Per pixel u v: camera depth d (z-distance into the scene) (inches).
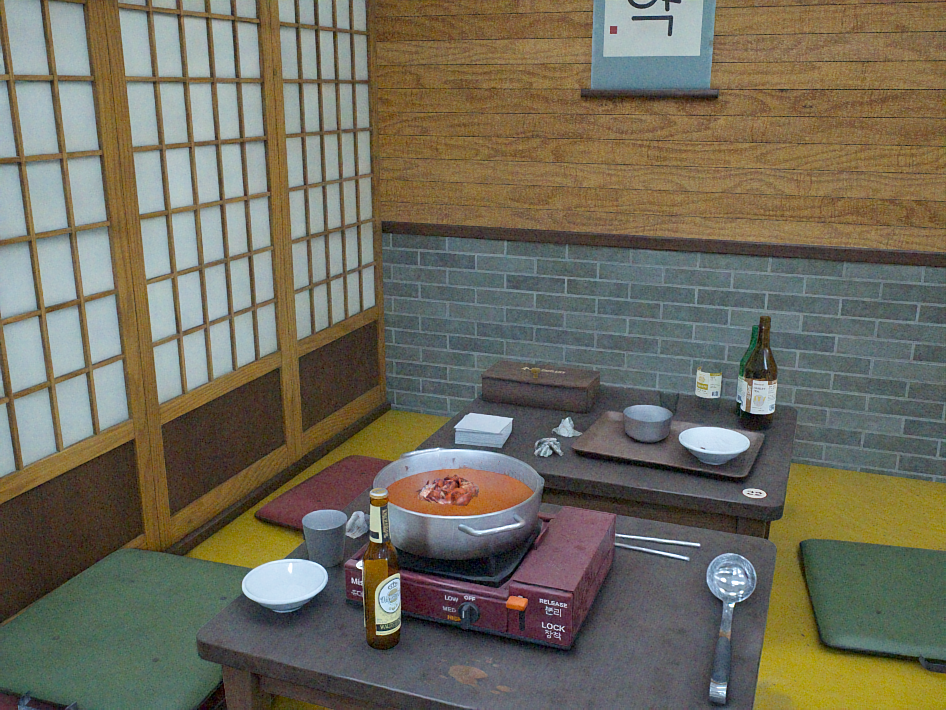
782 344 106.05
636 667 48.25
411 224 118.45
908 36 93.66
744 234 104.42
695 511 70.84
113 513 78.43
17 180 66.00
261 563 85.07
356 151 111.08
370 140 114.55
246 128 90.69
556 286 113.97
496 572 52.25
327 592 55.38
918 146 95.88
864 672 69.30
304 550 60.40
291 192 99.32
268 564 55.58
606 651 49.62
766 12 97.71
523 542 52.82
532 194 111.99
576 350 115.22
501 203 113.70
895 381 102.71
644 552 60.19
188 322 85.38
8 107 64.67
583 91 105.69
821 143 99.15
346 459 104.81
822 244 101.75
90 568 71.27
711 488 69.81
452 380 122.56
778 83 99.07
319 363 108.28
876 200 98.62
